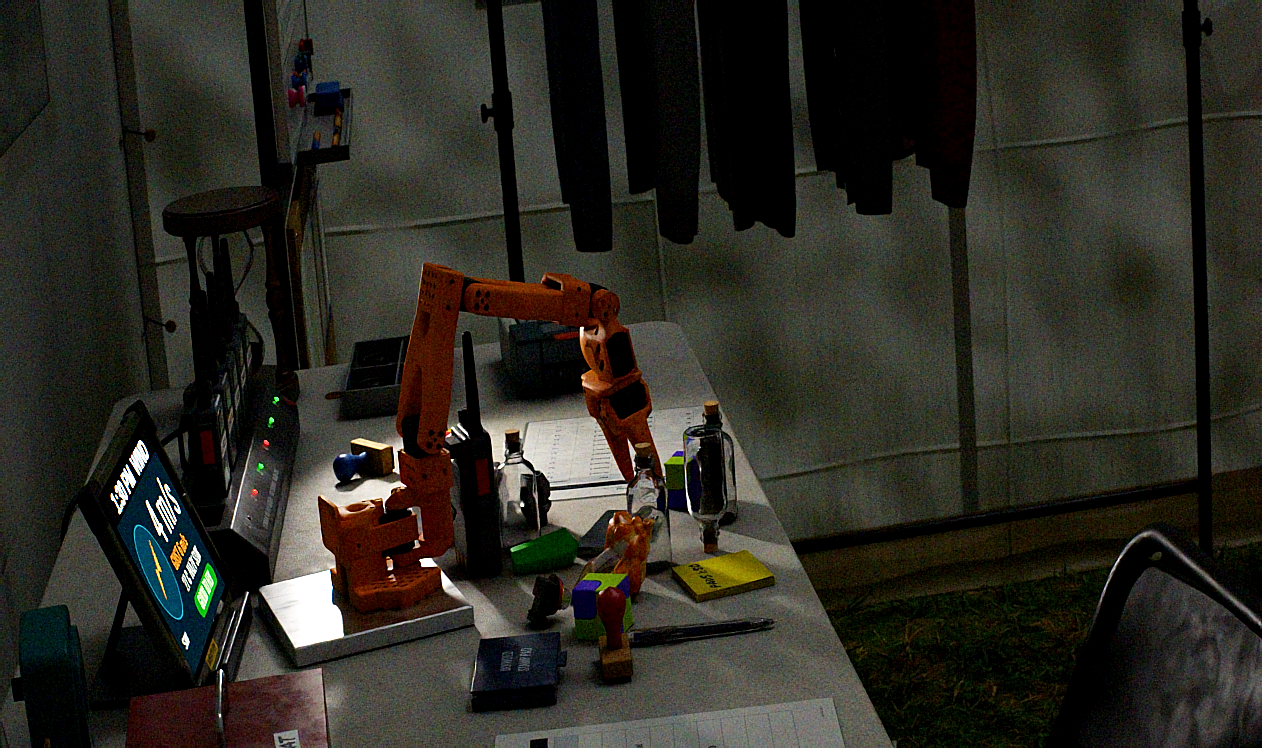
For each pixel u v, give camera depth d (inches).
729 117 141.91
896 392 164.55
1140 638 75.60
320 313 138.25
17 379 106.96
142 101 154.07
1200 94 150.73
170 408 112.52
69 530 96.12
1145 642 75.32
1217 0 161.75
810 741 69.62
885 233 162.19
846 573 166.69
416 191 157.66
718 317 161.91
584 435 101.22
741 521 88.82
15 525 102.66
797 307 162.46
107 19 151.36
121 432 80.33
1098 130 162.58
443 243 158.58
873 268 162.58
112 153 148.95
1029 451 166.65
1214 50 162.44
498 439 102.09
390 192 157.44
